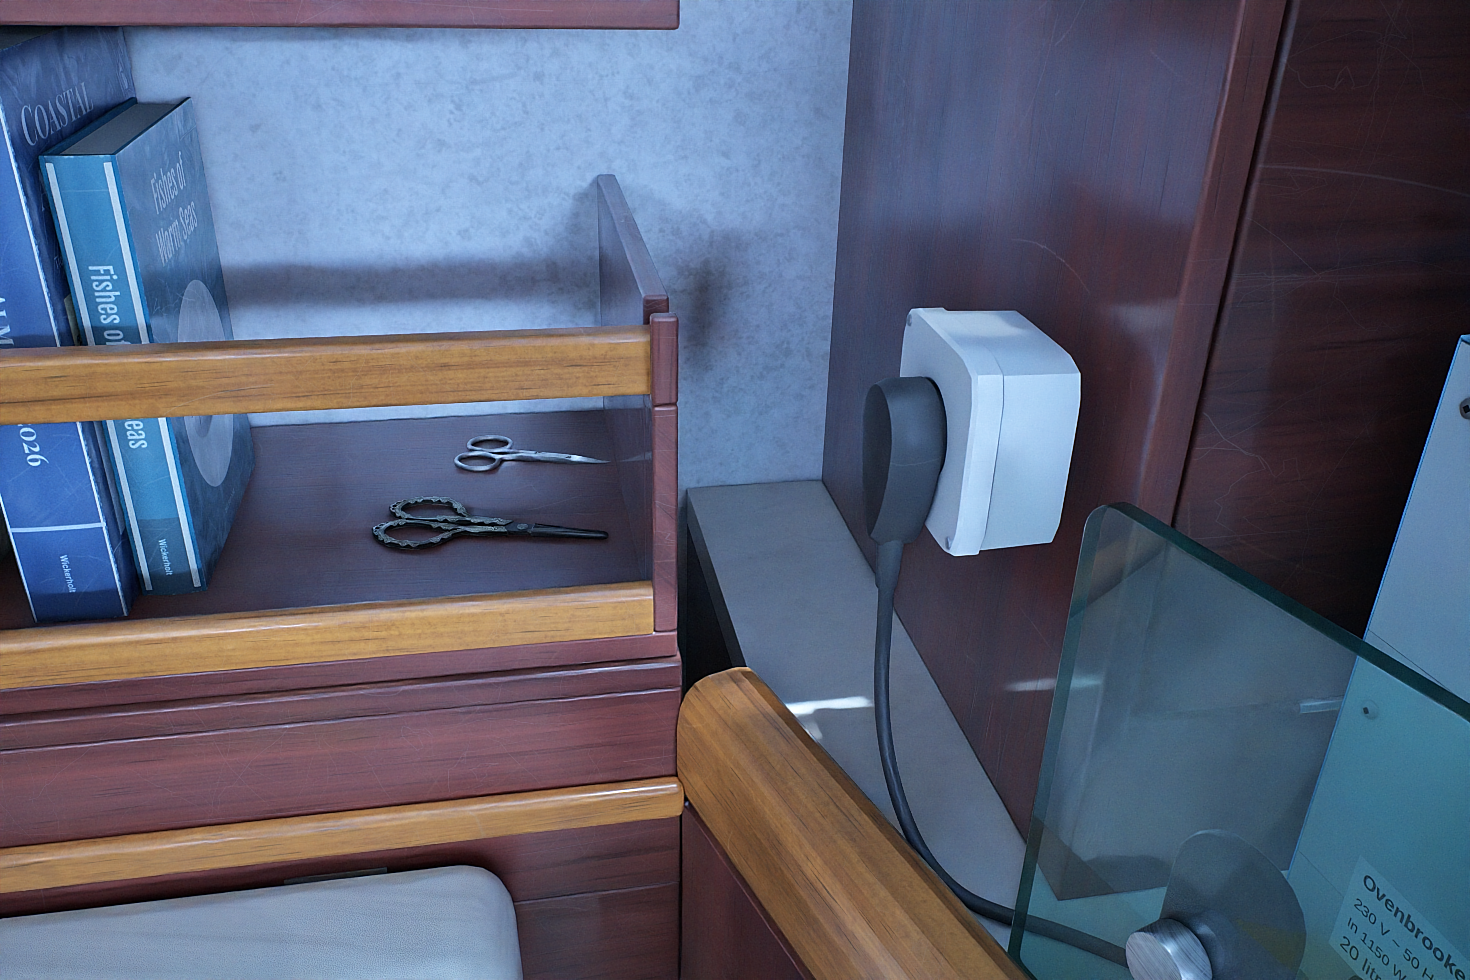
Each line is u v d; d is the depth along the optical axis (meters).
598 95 0.724
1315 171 0.378
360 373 0.499
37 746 0.535
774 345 0.821
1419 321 0.412
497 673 0.568
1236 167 0.372
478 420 0.791
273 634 0.534
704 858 0.608
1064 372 0.430
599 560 0.633
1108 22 0.424
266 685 0.546
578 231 0.759
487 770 0.587
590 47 0.710
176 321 0.573
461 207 0.739
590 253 0.767
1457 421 0.372
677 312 0.797
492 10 0.435
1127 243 0.421
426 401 0.510
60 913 0.564
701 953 0.641
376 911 0.564
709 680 0.585
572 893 0.640
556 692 0.573
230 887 0.594
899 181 0.658
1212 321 0.396
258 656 0.538
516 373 0.512
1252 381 0.410
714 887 0.603
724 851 0.592
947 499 0.454
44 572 0.555
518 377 0.513
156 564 0.583
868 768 0.589
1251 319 0.399
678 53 0.722
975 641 0.589
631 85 0.725
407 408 0.791
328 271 0.741
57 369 0.474
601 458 0.745
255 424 0.776
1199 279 0.388
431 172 0.726
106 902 0.584
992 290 0.541
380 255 0.742
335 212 0.726
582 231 0.760
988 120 0.534
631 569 0.626
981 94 0.540
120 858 0.555
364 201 0.726
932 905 0.459
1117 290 0.430
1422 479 0.387
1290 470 0.431
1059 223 0.472
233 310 0.741
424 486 0.704
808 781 0.521
